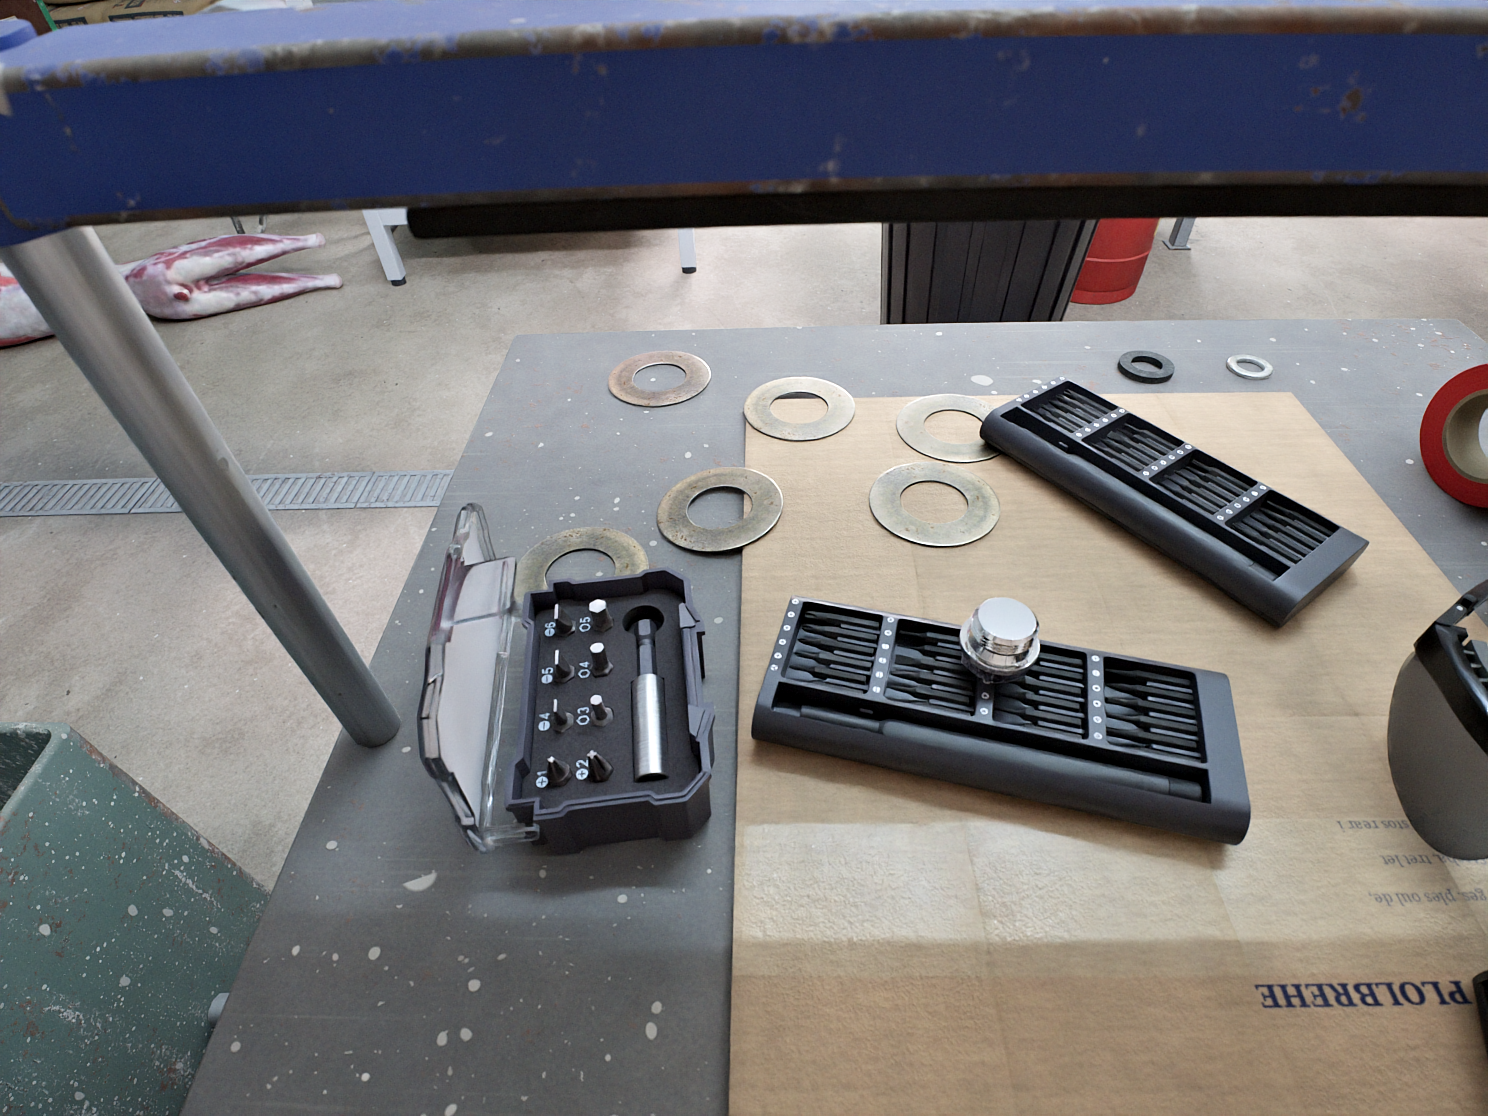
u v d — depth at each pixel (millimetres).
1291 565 295
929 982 215
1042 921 225
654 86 114
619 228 133
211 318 2182
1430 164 119
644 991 220
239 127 119
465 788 231
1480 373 329
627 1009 216
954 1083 198
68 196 127
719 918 233
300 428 1767
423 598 331
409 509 1548
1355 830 240
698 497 370
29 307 2031
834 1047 205
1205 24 107
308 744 1170
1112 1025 205
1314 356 438
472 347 1992
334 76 114
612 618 291
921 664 274
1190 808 230
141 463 1700
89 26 137
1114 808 236
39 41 129
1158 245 2270
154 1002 674
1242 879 231
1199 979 212
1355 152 118
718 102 116
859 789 257
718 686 293
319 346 2034
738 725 276
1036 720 257
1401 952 214
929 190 128
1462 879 227
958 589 317
